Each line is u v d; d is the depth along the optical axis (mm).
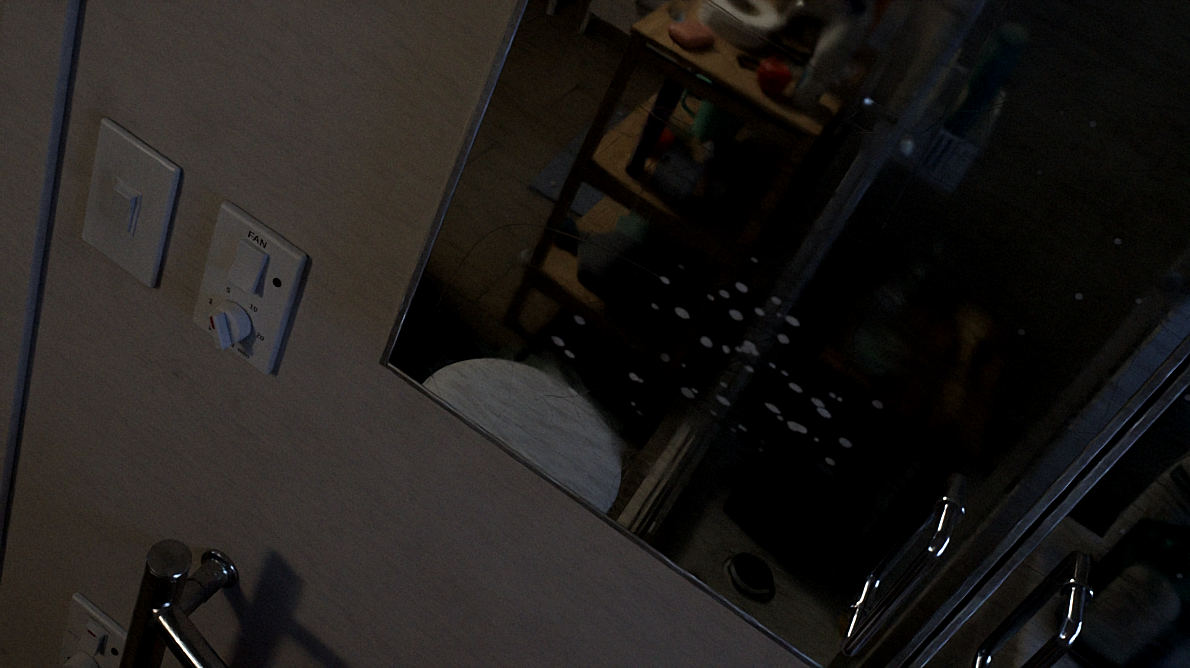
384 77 721
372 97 731
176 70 803
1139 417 547
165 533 1022
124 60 823
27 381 1034
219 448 940
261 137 789
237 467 938
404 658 930
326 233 794
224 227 826
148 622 897
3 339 1004
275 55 756
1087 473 569
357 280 797
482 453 804
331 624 958
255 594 993
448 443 815
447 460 822
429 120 717
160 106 824
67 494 1073
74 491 1065
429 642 908
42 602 1171
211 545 996
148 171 844
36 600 1175
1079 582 591
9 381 1025
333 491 893
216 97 795
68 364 994
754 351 630
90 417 1009
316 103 755
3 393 1037
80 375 992
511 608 849
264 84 770
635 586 783
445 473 828
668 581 768
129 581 1079
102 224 891
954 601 630
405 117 725
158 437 973
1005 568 608
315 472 895
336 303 815
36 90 861
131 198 855
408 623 911
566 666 845
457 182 682
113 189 858
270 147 789
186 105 811
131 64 821
